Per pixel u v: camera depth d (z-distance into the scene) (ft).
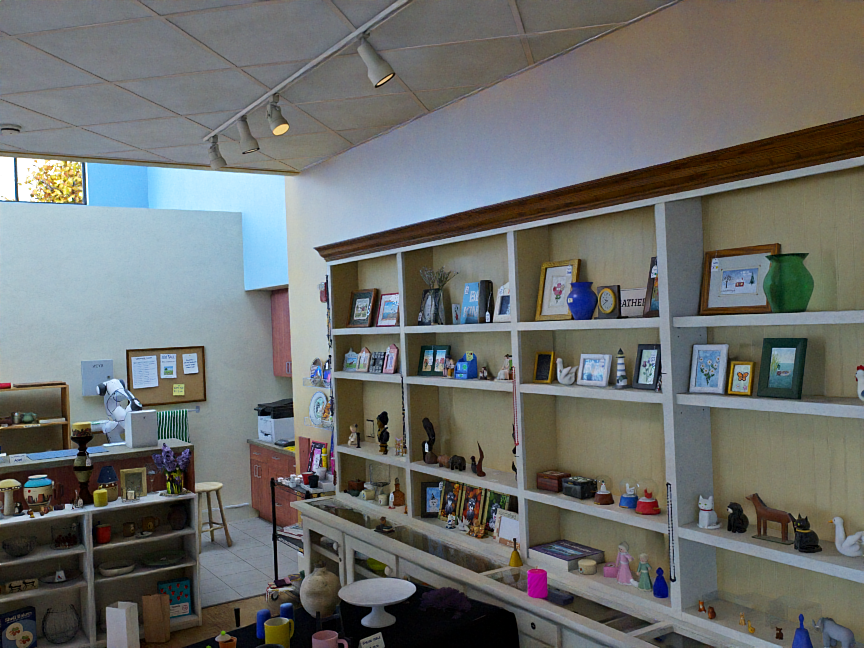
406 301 13.914
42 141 15.152
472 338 13.299
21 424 21.540
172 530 16.467
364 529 13.550
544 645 9.721
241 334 25.643
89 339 23.233
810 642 7.824
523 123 12.087
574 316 10.516
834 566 7.451
